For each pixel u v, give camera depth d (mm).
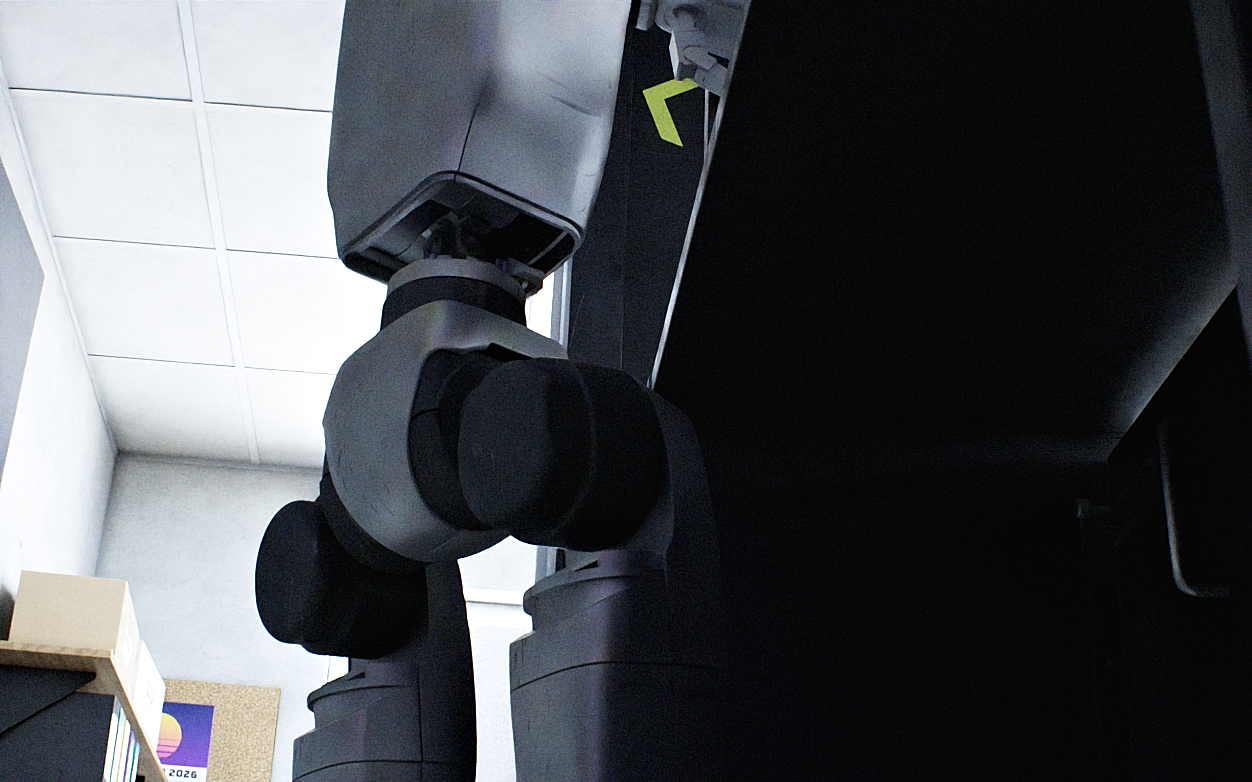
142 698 4592
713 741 910
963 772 1363
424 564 1078
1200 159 1173
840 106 1138
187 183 4194
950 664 1404
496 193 1082
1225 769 1205
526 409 928
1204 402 1302
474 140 1073
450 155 1067
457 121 1073
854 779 1351
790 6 1056
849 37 1079
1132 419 1494
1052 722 1390
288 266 4504
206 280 4571
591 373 951
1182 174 1189
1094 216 1236
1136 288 1315
